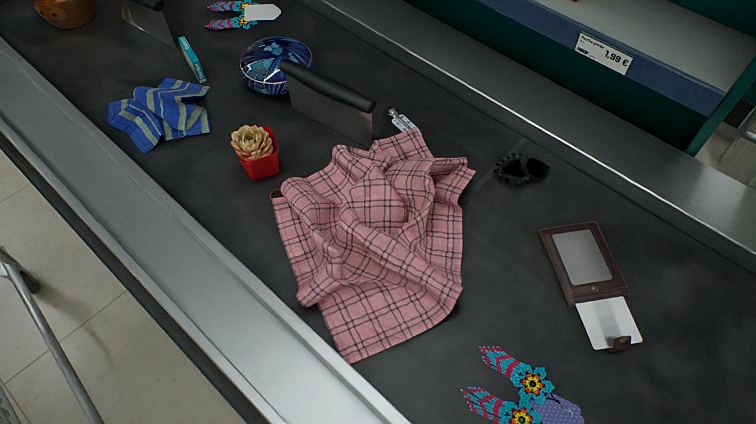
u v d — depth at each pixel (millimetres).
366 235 640
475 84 804
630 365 592
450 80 822
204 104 825
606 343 603
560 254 664
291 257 670
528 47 955
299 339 598
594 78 899
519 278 653
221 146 776
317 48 900
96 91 842
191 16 950
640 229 693
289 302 636
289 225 697
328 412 564
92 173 748
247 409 657
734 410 565
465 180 694
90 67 874
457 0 1002
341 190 727
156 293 619
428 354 600
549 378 584
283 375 586
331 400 571
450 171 737
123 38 916
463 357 598
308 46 903
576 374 586
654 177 702
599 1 737
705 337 610
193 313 628
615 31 700
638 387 578
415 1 1081
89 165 756
